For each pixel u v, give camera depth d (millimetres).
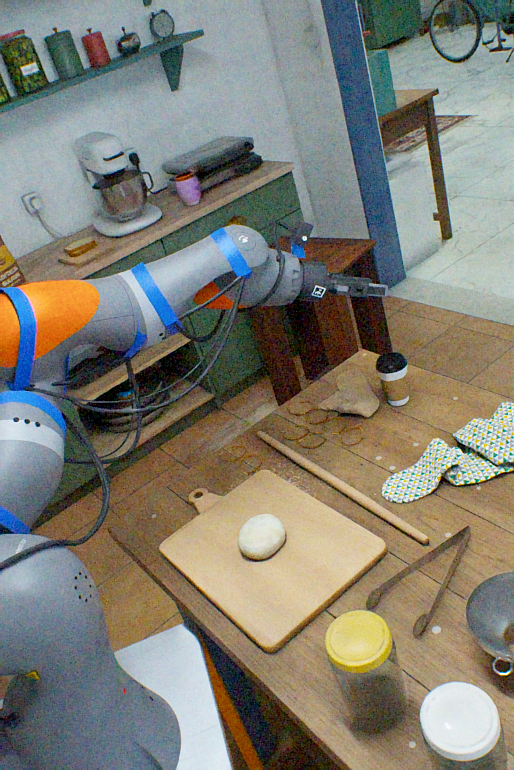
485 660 988
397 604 1106
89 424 3171
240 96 3330
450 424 1434
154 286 1193
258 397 3161
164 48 2827
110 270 2646
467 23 9375
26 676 962
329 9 3008
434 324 3269
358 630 920
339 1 3027
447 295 3454
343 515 1301
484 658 991
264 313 2778
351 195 3466
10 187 2826
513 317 3128
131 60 2761
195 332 2945
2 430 995
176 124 3175
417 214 3731
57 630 859
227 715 1387
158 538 1388
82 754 953
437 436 1414
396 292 3625
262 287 1297
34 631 844
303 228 1319
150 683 1194
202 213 2789
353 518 1288
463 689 815
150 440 3012
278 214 3035
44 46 2762
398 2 9180
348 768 920
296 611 1126
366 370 1685
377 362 1494
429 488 1286
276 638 1094
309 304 2982
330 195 3589
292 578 1186
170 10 3020
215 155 2929
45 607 849
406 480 1322
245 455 1536
